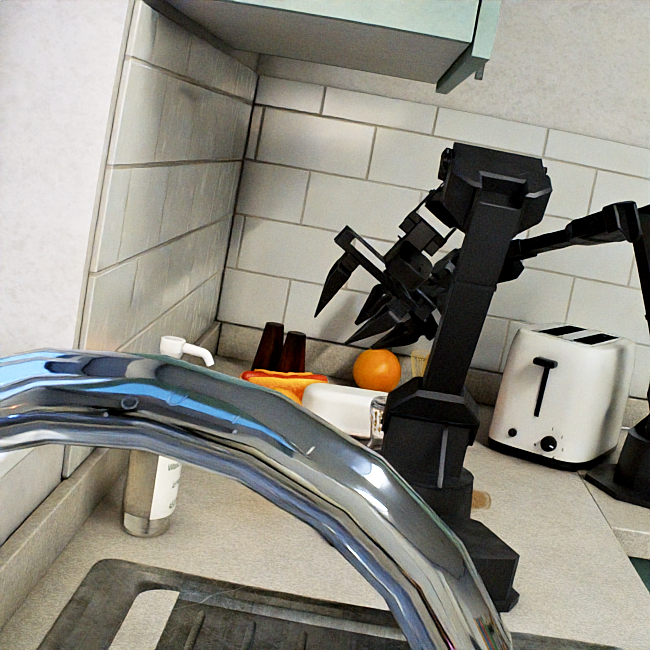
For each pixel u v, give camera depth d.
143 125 1.050
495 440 1.639
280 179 1.921
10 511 0.851
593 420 1.589
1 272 0.959
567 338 1.623
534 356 1.601
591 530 1.331
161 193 1.215
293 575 1.036
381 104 1.891
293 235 1.936
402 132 1.897
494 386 1.951
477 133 1.891
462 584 0.241
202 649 0.858
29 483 0.897
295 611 0.951
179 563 1.014
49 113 0.934
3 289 0.961
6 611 0.817
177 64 1.154
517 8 1.859
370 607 0.984
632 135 1.884
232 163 1.778
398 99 1.889
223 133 1.607
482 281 1.043
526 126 1.885
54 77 0.929
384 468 0.242
